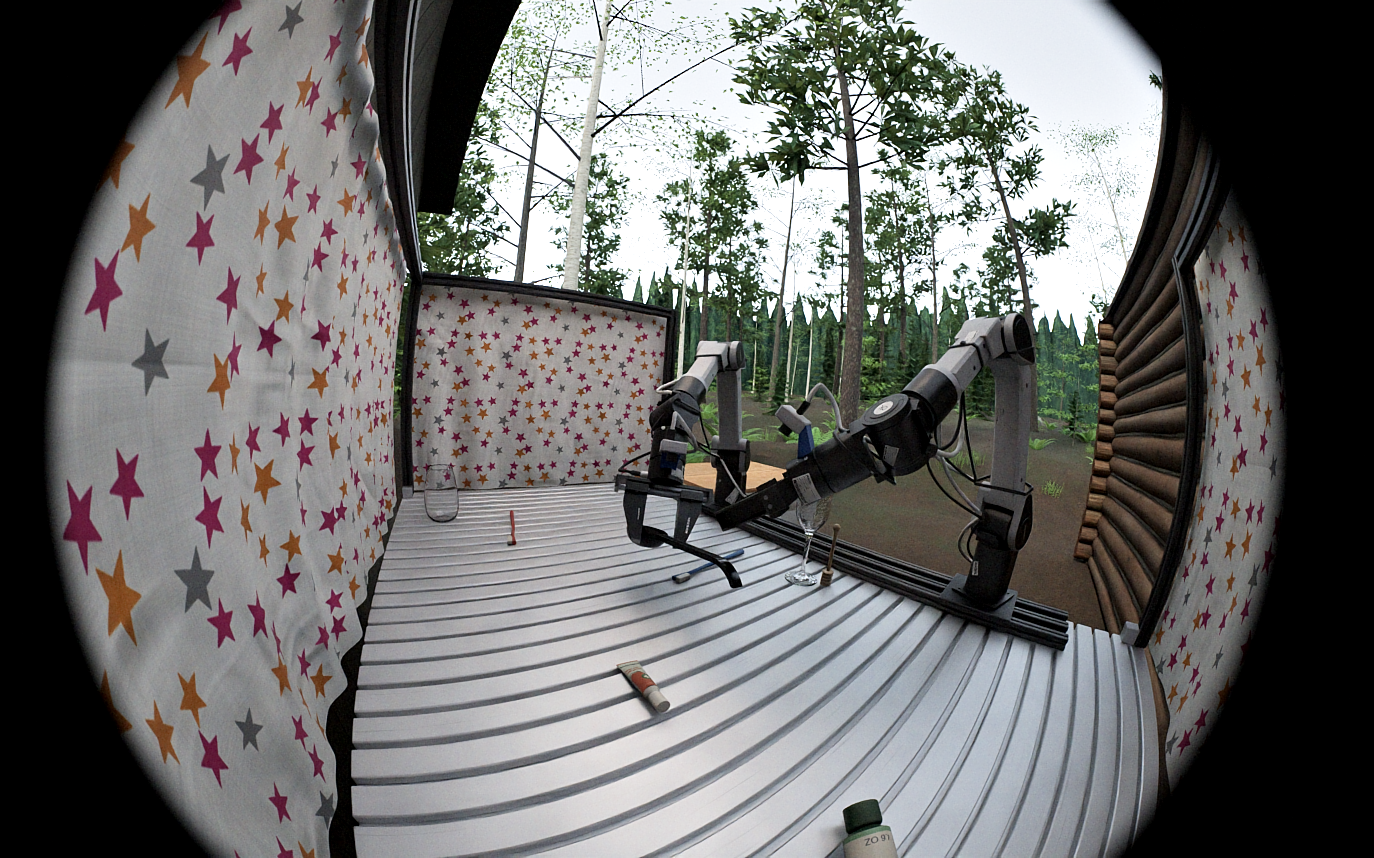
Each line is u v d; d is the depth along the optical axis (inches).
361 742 6.68
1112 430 67.31
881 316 1297.89
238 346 4.73
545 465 43.32
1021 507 14.27
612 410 47.81
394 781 5.97
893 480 13.95
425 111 32.80
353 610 11.69
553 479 44.09
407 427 32.79
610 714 11.15
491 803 6.37
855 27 155.44
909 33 122.33
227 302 3.70
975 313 1184.55
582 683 13.03
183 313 2.32
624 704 11.76
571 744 9.45
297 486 8.75
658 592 21.00
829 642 15.84
